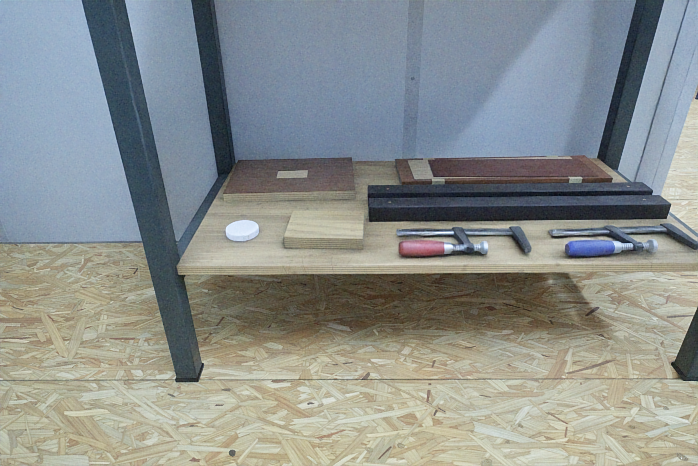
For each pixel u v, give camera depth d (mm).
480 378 803
